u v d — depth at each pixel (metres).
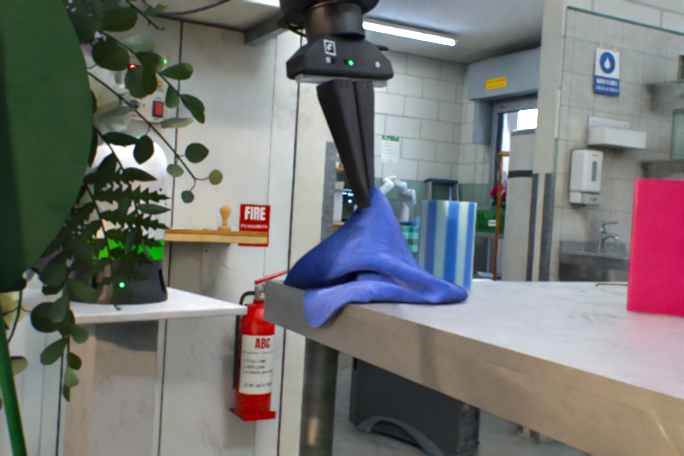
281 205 2.333
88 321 0.985
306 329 0.739
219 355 2.259
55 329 0.557
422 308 0.660
